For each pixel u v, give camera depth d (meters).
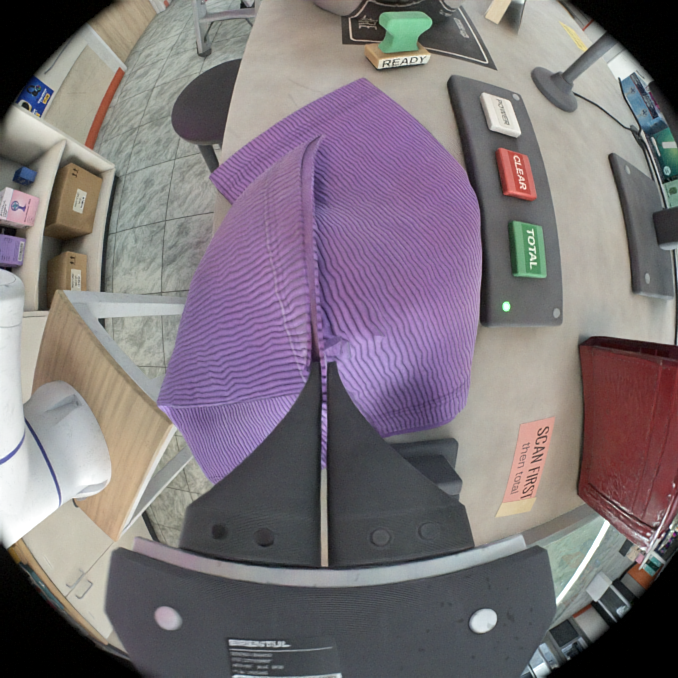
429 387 0.168
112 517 0.306
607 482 0.152
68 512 0.570
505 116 0.157
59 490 0.188
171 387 0.163
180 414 0.199
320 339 0.103
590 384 0.185
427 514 0.055
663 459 0.089
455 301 0.154
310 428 0.081
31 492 0.137
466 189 0.170
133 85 0.965
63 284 0.821
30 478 0.144
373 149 0.180
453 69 0.178
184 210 1.060
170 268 1.077
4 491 0.092
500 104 0.156
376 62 0.165
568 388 0.202
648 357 0.111
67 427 0.238
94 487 0.269
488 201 0.171
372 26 0.171
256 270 0.135
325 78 0.177
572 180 0.188
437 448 0.189
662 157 0.503
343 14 0.160
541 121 0.183
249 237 0.137
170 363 0.171
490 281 0.176
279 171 0.134
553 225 0.173
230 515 0.054
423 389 0.168
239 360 0.141
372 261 0.145
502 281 0.176
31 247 0.572
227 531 0.050
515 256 0.168
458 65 0.177
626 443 0.132
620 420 0.141
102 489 0.287
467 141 0.172
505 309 0.177
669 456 0.083
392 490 0.062
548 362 0.200
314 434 0.080
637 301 0.200
